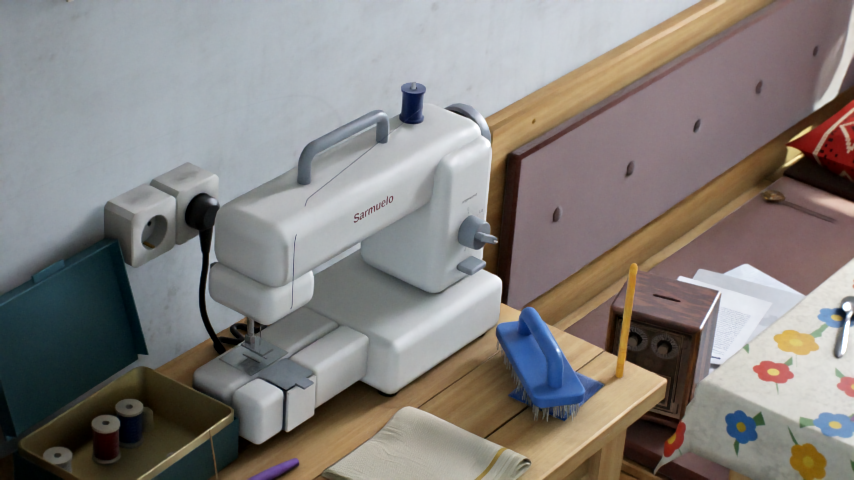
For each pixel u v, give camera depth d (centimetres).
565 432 219.7
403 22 242.9
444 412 221.6
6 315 200.1
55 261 207.1
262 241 201.7
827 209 328.5
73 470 207.6
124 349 213.4
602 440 221.5
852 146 332.1
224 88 219.4
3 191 197.2
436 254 224.6
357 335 220.1
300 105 231.9
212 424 211.5
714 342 291.0
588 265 299.2
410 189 216.9
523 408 223.3
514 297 279.1
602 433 220.8
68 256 208.5
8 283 202.6
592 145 281.6
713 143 314.2
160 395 214.6
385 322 222.7
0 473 207.0
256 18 219.6
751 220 323.7
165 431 214.5
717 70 305.8
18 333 201.4
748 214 325.4
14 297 198.6
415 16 244.5
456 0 250.6
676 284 272.0
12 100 193.6
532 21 267.4
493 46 261.6
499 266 275.7
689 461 265.8
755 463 229.1
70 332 207.1
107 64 202.7
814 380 231.6
